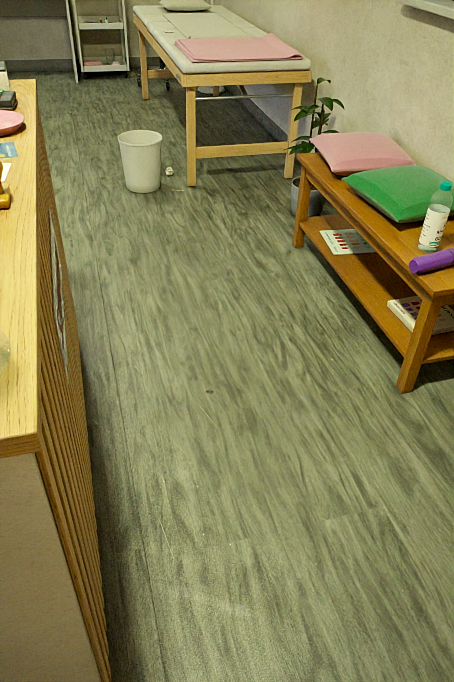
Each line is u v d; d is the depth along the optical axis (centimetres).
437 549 141.5
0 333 62.8
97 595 105.4
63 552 68.3
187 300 225.3
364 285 212.9
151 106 431.5
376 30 242.7
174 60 285.7
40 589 70.0
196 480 155.8
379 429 173.3
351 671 118.3
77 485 94.7
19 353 60.2
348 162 211.9
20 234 81.0
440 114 209.0
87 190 305.5
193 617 126.1
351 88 271.0
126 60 518.1
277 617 126.7
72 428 103.5
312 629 124.9
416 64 218.8
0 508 58.3
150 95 455.3
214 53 281.9
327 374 192.7
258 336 208.2
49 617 74.8
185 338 205.8
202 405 178.9
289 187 317.9
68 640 80.2
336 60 281.7
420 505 151.7
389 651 121.7
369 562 138.1
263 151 313.0
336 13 274.9
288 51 286.2
